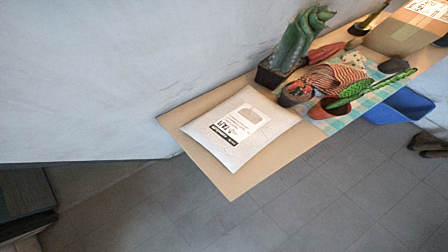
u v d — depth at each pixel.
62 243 0.949
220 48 0.321
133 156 0.653
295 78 0.486
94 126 0.329
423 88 1.058
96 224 0.988
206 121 0.380
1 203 0.809
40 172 1.083
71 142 0.337
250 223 0.987
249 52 0.398
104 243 0.948
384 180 1.087
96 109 0.287
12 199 0.856
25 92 0.194
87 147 0.390
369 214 1.004
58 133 0.290
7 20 0.133
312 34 0.270
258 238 0.955
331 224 0.983
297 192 1.058
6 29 0.138
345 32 0.570
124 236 0.962
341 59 0.516
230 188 0.359
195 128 0.376
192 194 1.056
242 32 0.313
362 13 0.586
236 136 0.360
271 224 0.984
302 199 1.041
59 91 0.217
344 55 0.504
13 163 0.298
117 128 0.386
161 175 1.107
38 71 0.181
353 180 1.087
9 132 0.233
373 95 0.458
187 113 0.438
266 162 0.382
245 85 0.476
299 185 1.076
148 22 0.198
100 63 0.212
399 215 1.001
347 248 0.933
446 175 1.098
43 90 0.204
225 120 0.375
